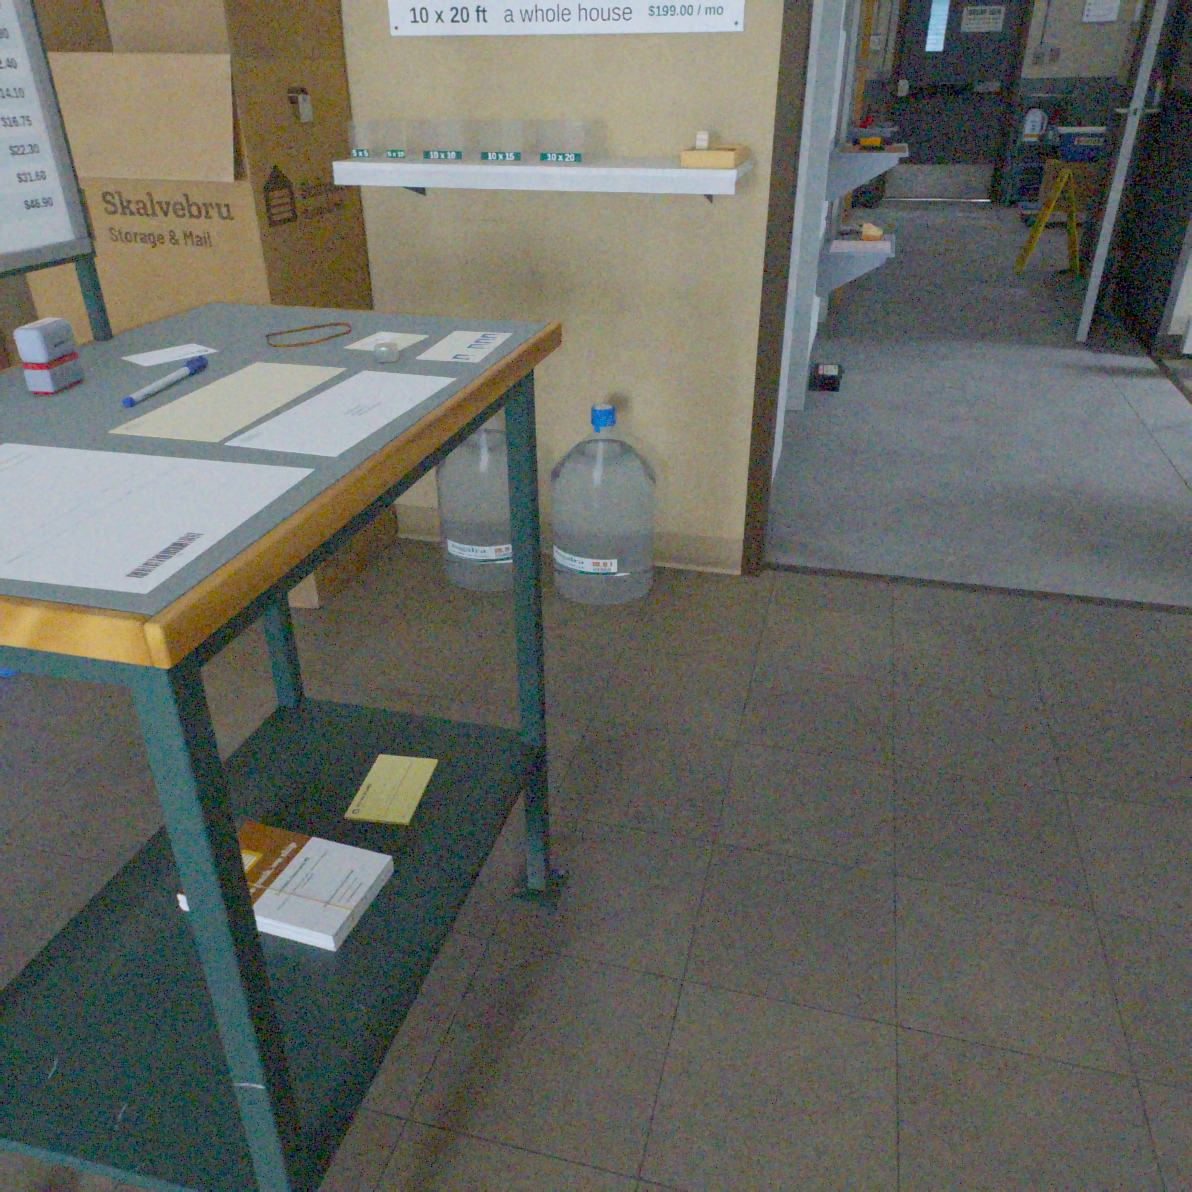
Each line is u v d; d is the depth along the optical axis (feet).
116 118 6.571
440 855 4.205
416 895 4.002
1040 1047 4.515
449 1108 4.256
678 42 6.998
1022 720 6.755
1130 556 9.008
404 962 3.704
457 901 3.972
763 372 7.861
